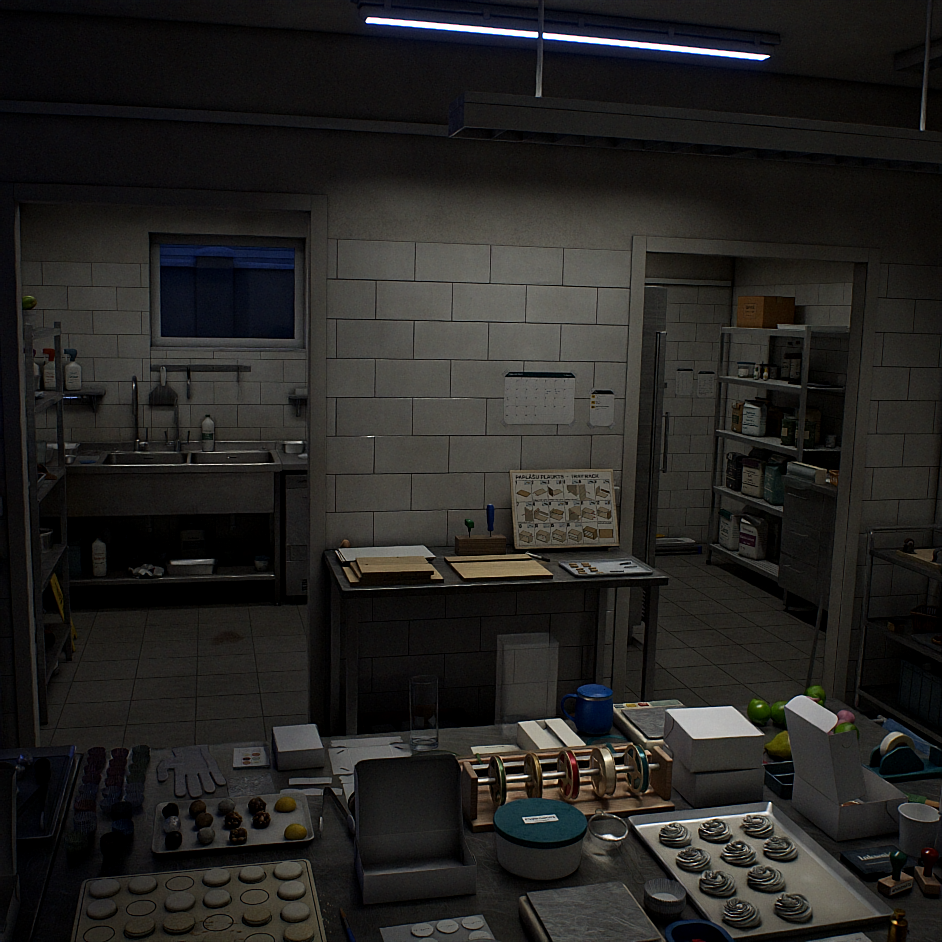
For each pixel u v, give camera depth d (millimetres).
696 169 4236
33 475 4389
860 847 1864
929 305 4587
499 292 4115
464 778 1949
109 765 2130
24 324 4734
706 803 2013
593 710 2328
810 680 5030
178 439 6759
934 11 3306
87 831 1823
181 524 6909
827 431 7078
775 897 1692
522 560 3985
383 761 1779
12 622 3863
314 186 3890
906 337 4583
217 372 6816
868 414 4587
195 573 6434
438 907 1651
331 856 1799
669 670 5492
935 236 4547
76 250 6500
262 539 7052
